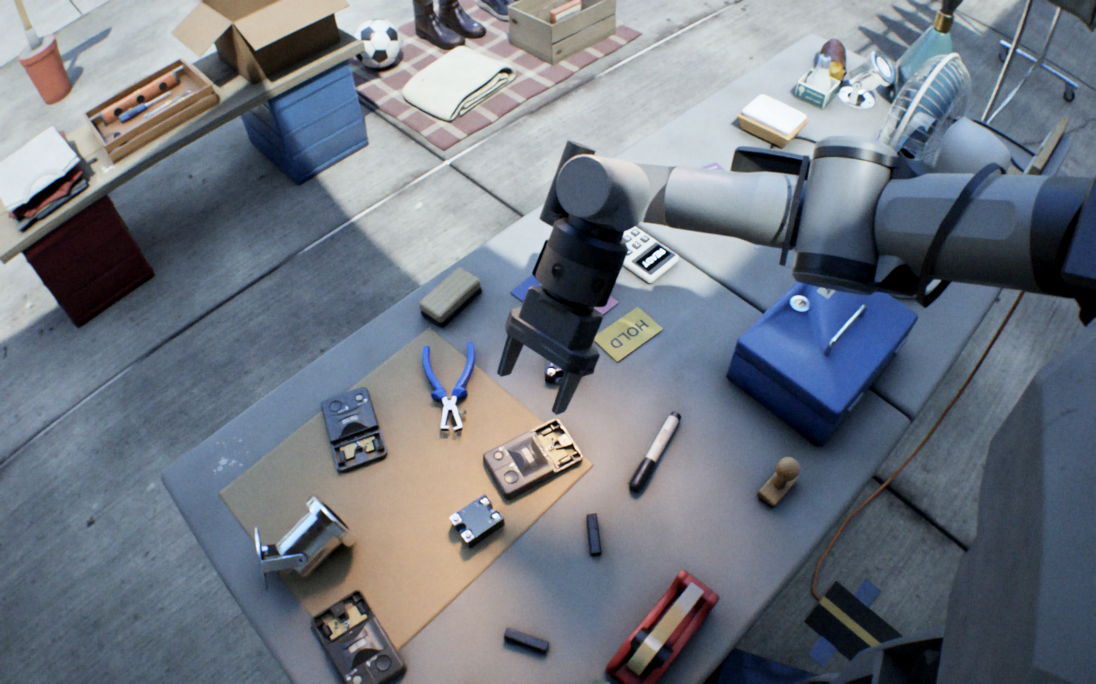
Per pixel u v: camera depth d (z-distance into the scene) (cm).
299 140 238.2
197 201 248.5
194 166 261.8
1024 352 195.4
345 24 325.4
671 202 68.5
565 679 80.6
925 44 135.5
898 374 105.3
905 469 174.5
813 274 57.8
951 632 42.5
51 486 177.5
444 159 256.4
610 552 90.3
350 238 232.2
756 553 89.3
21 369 203.5
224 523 93.7
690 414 102.4
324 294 217.4
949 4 126.4
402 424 102.8
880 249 55.8
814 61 160.5
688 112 147.4
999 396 186.4
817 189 58.3
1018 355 194.8
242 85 218.5
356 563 90.1
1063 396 31.4
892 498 169.8
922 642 61.8
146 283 224.0
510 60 295.4
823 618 152.0
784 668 131.2
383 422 103.1
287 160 240.8
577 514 93.7
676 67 290.0
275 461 99.5
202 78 209.5
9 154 282.7
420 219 236.4
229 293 219.4
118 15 363.8
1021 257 44.1
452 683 80.6
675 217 69.1
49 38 289.2
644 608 85.6
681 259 121.2
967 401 186.0
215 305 216.5
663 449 98.3
